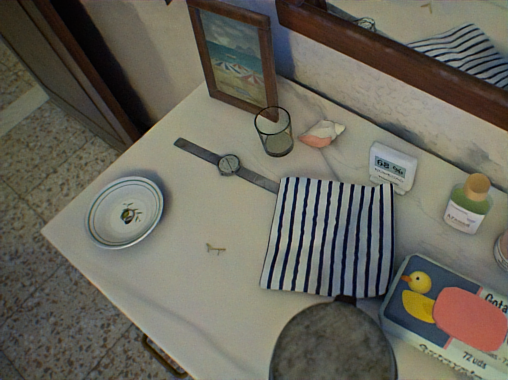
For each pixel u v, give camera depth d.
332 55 0.695
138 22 1.072
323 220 0.626
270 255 0.612
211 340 0.555
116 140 1.700
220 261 0.613
